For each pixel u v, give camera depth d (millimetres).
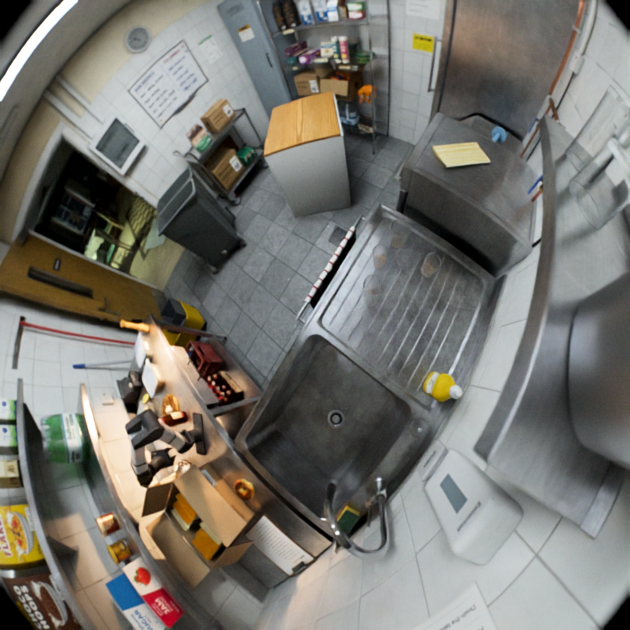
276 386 717
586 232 82
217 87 1405
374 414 863
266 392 721
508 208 428
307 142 1125
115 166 1002
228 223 1803
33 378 312
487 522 126
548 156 113
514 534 103
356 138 2003
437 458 316
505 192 438
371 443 776
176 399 833
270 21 879
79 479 309
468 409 428
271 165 1288
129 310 1404
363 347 675
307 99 1266
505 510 122
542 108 324
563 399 76
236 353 1803
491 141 481
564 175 97
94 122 617
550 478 64
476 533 127
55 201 2695
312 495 670
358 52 1004
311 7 685
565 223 95
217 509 512
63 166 2453
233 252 2064
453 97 713
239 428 1421
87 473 362
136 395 900
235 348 1816
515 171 435
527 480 73
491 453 92
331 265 832
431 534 250
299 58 1209
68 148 2012
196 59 996
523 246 403
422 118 1423
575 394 65
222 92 1494
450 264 647
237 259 2026
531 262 380
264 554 565
